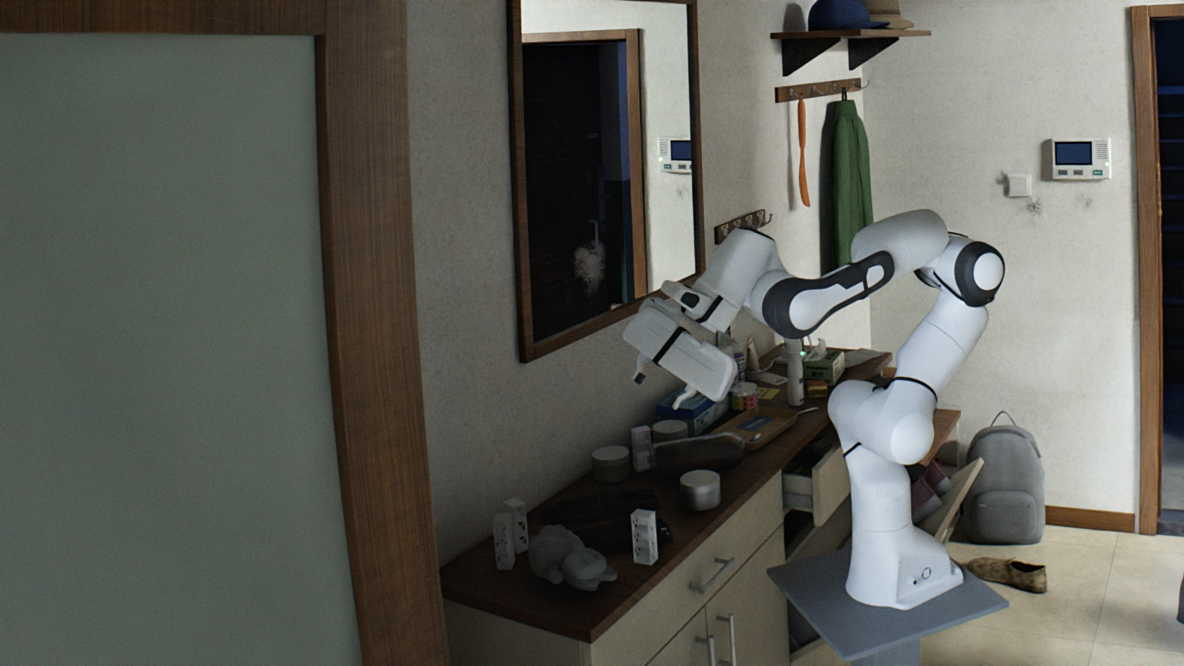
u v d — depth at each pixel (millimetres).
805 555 2309
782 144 3035
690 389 1535
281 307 789
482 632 1474
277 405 772
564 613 1429
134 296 651
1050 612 2822
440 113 1680
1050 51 3478
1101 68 3407
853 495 1698
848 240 3338
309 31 824
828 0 3033
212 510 692
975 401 3537
